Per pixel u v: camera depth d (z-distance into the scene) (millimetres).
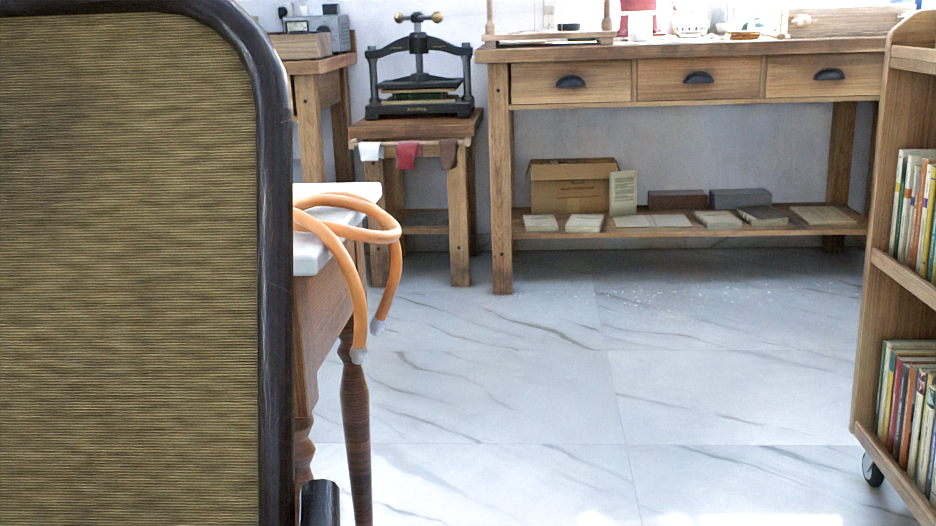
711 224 3210
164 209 652
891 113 1697
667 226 3256
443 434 2172
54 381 657
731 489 1882
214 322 648
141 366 652
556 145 3680
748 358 2569
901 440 1699
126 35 657
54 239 659
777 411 2232
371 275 3347
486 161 3722
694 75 2932
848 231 3134
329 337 1114
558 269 3509
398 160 3054
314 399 1025
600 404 2306
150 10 654
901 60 1616
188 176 651
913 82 1678
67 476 655
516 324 2913
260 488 635
